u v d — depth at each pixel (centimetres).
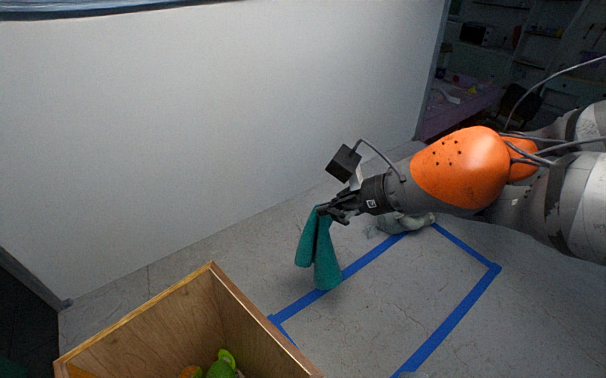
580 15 286.6
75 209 64.1
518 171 64.8
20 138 50.6
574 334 69.9
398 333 71.9
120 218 73.2
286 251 93.7
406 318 75.2
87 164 61.2
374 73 107.9
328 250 67.1
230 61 71.2
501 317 74.2
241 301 47.1
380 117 125.1
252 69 76.3
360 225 103.5
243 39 70.2
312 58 86.6
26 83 47.4
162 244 86.6
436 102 215.8
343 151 54.1
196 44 63.6
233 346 58.5
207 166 83.3
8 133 49.2
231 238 97.3
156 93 63.7
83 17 47.8
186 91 68.1
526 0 321.9
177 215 85.0
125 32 53.2
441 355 66.7
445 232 100.8
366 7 88.6
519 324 72.4
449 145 42.6
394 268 88.7
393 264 90.0
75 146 57.7
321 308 77.9
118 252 77.7
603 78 294.1
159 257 88.3
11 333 139.6
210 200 90.3
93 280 76.5
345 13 84.9
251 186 98.5
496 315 74.8
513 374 62.5
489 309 76.3
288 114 92.5
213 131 78.8
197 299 52.0
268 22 71.7
